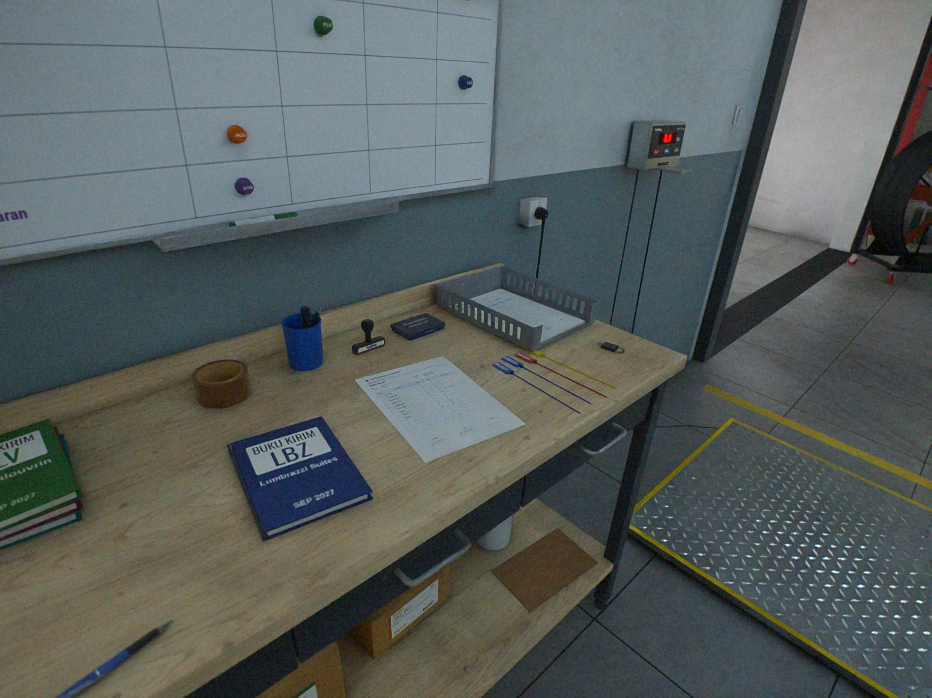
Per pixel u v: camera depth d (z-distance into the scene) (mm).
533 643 1305
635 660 1485
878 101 4872
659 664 1476
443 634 1307
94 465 814
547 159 1586
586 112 1630
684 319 2835
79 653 550
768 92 2439
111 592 619
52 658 542
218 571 655
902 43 4608
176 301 999
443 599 1385
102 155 822
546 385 1088
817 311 3909
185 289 1003
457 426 948
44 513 680
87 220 841
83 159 807
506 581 1450
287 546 696
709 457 2249
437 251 1418
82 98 777
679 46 1850
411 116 1192
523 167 1527
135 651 553
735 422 2490
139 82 820
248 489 764
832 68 5173
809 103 5414
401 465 850
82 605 601
